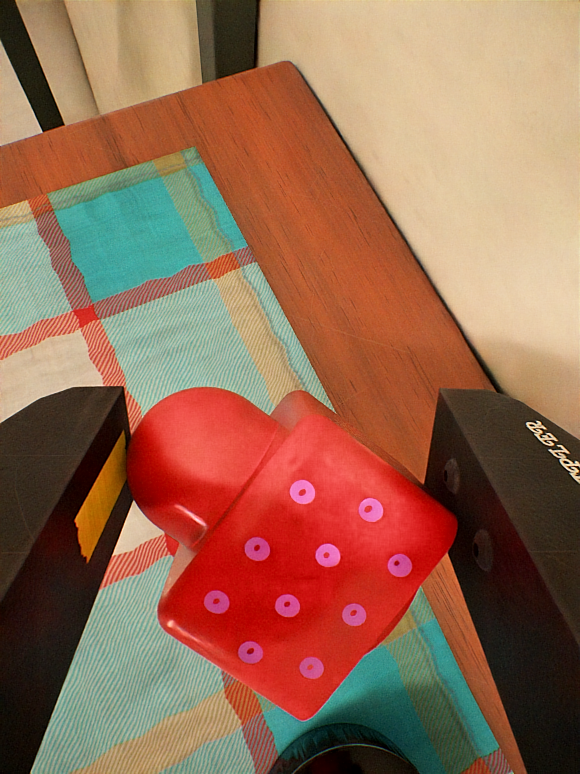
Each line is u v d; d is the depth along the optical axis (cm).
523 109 14.1
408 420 19.4
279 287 20.6
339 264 21.2
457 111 16.4
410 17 16.6
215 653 8.9
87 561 8.5
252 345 19.6
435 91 17.0
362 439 10.6
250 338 19.7
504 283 17.8
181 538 10.0
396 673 16.7
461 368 20.3
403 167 20.4
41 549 6.9
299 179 22.2
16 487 7.7
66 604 7.7
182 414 9.8
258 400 19.0
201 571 8.8
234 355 19.5
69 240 20.2
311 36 22.6
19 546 6.7
